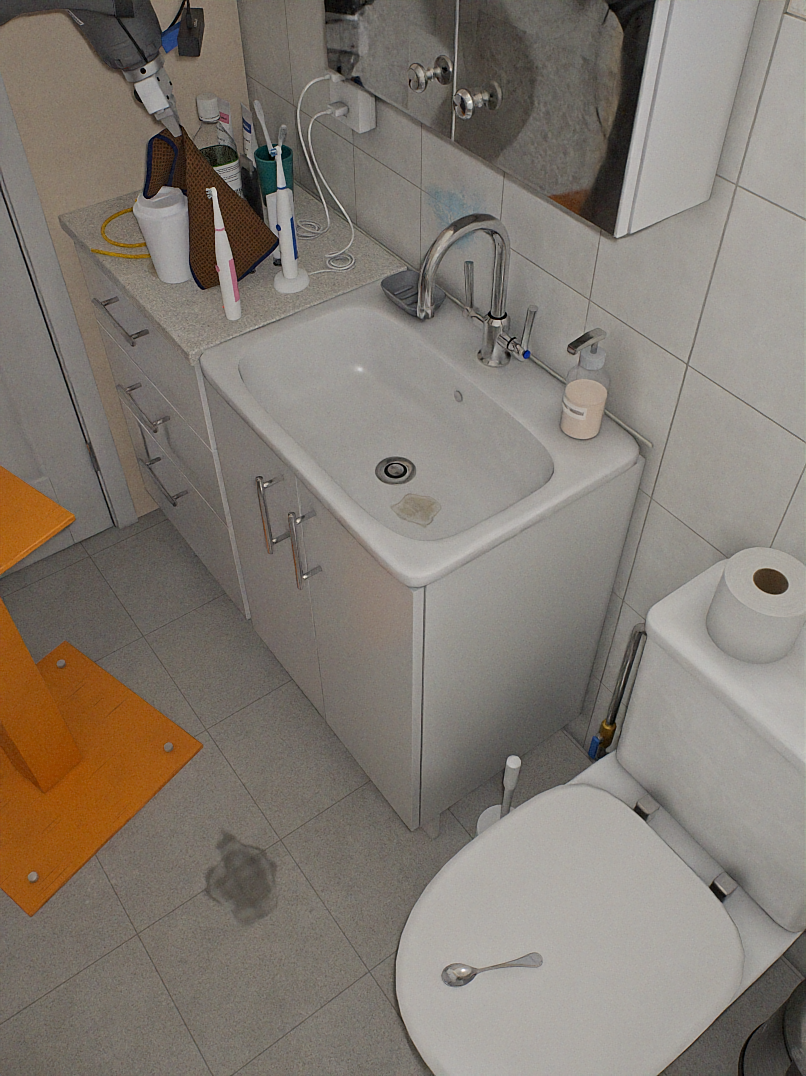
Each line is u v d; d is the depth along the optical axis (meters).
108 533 2.387
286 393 1.613
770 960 1.294
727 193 1.067
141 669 2.109
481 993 1.218
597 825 1.375
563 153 1.034
